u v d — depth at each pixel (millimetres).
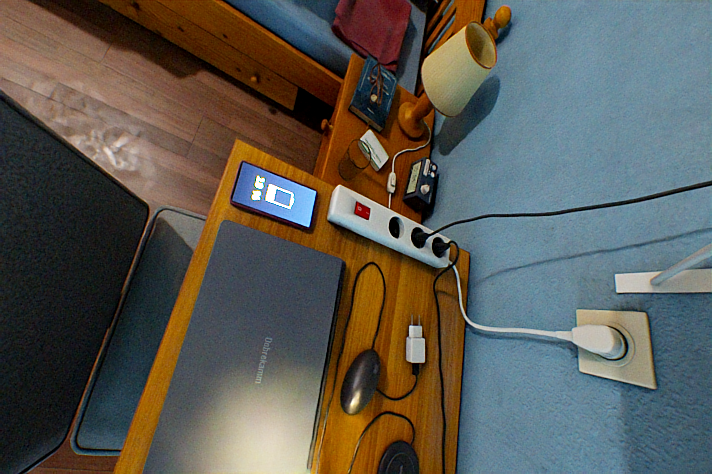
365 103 816
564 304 425
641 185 375
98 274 445
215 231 406
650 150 377
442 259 539
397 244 502
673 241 331
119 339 542
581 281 411
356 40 973
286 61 1019
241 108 1198
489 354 524
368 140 804
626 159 400
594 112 463
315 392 403
